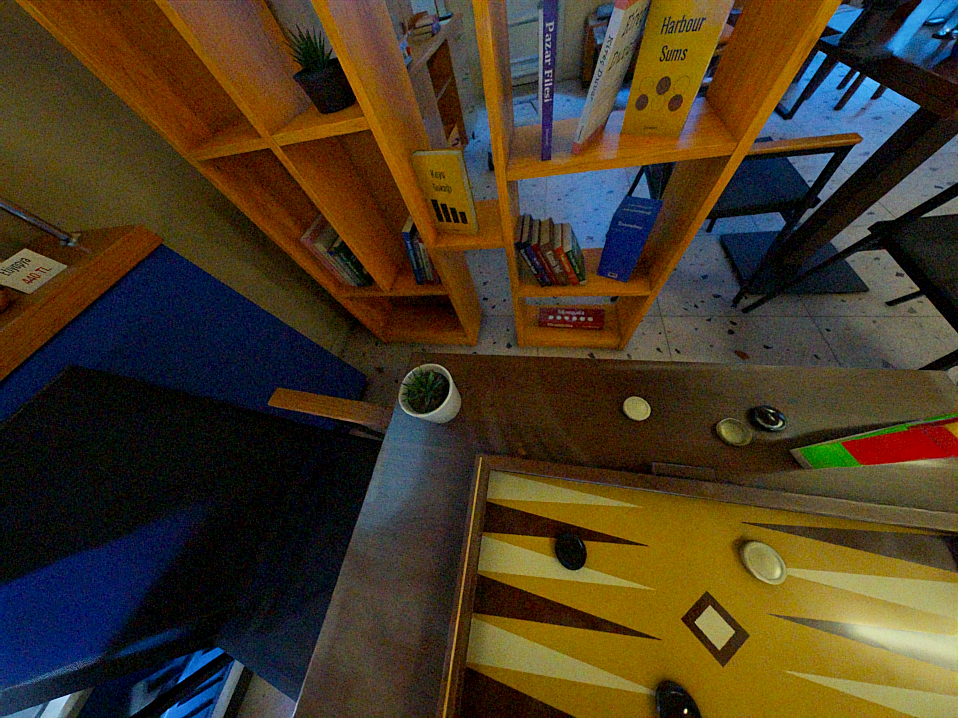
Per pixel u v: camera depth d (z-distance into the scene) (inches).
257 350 28.73
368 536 11.45
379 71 19.48
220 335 25.38
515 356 14.81
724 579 8.66
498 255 63.62
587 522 10.10
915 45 24.32
